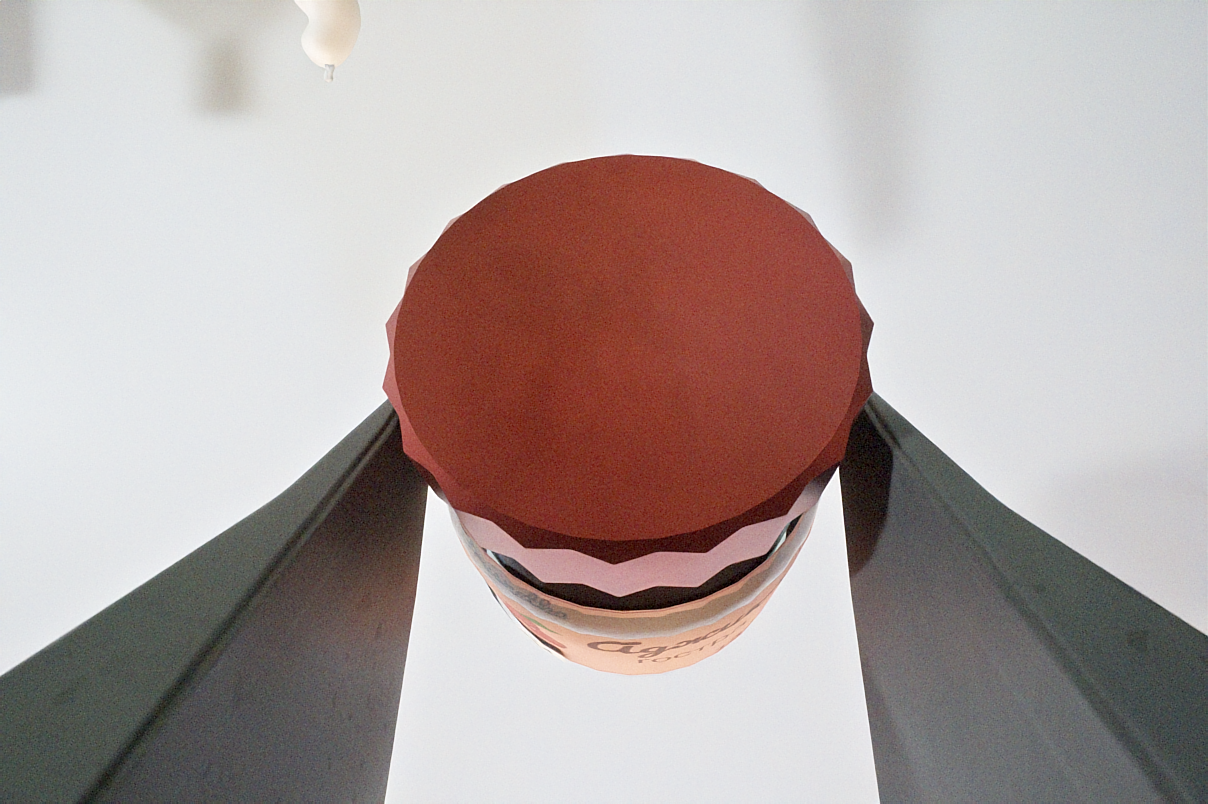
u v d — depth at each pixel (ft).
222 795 0.172
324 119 0.968
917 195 1.040
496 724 0.927
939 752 0.218
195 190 0.944
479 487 0.235
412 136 0.977
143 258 0.931
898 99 1.049
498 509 0.231
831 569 0.984
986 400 1.025
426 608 0.930
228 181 0.949
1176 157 1.086
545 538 0.227
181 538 0.909
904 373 1.017
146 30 0.954
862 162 1.036
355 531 0.243
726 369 0.250
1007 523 0.206
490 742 0.925
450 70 0.989
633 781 0.937
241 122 0.957
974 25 1.071
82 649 0.169
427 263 0.286
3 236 0.917
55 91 0.937
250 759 0.183
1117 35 1.093
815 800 0.958
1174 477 1.044
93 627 0.176
